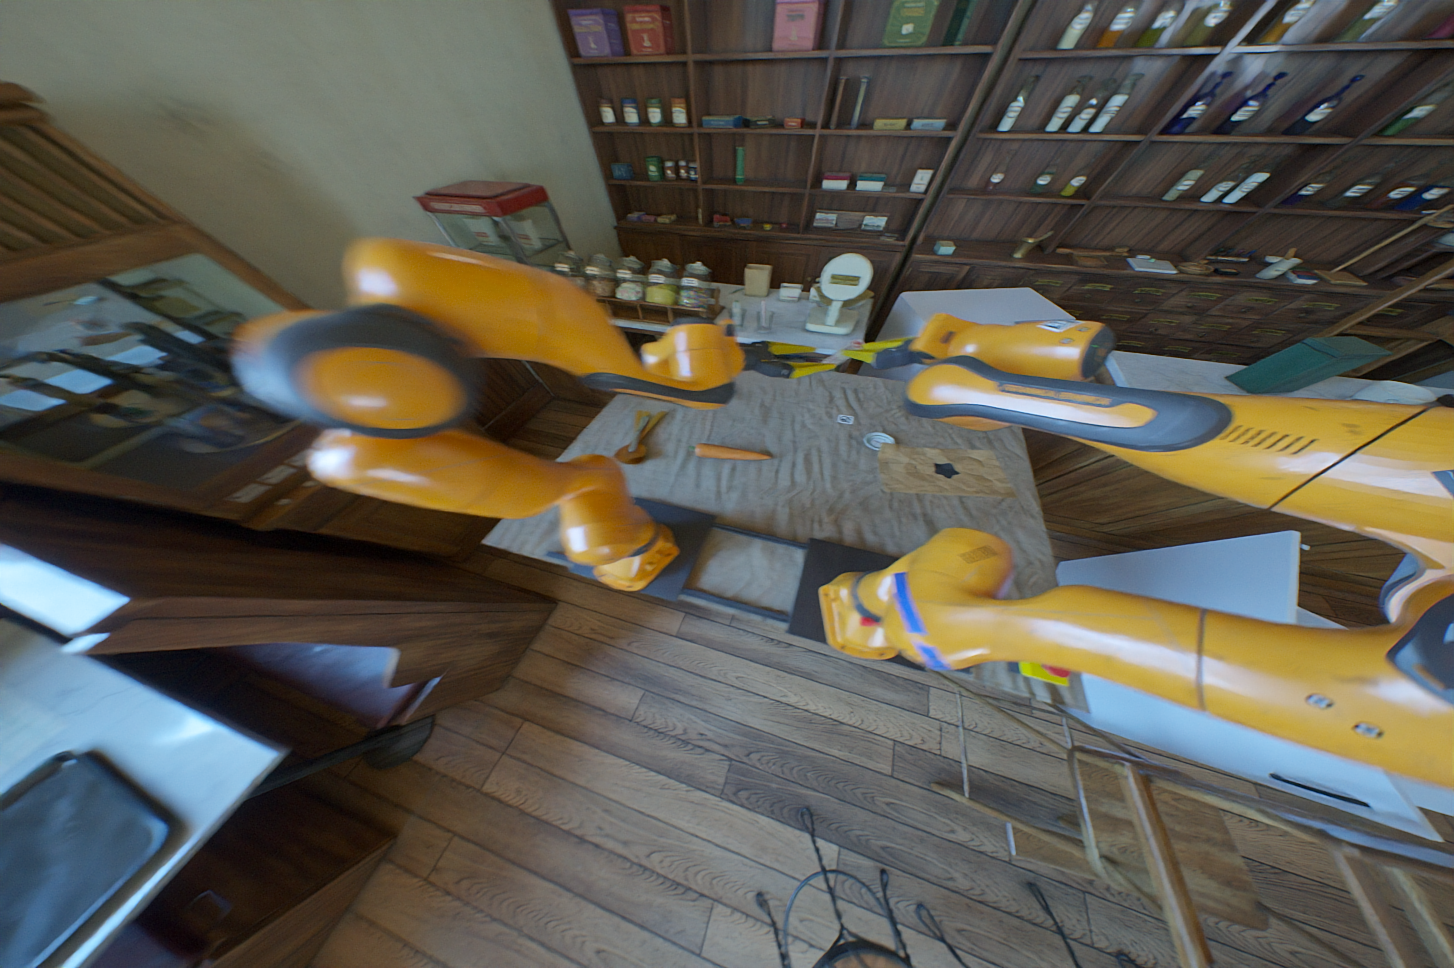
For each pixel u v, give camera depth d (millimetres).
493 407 2034
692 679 1332
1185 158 1595
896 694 1290
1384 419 198
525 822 1088
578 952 927
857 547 815
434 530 1452
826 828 1068
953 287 2114
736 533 831
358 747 1084
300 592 652
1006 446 1016
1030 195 1791
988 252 1984
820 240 2164
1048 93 1527
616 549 441
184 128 878
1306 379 1037
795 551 811
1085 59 1422
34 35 700
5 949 534
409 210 1356
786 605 731
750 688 1310
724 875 1010
